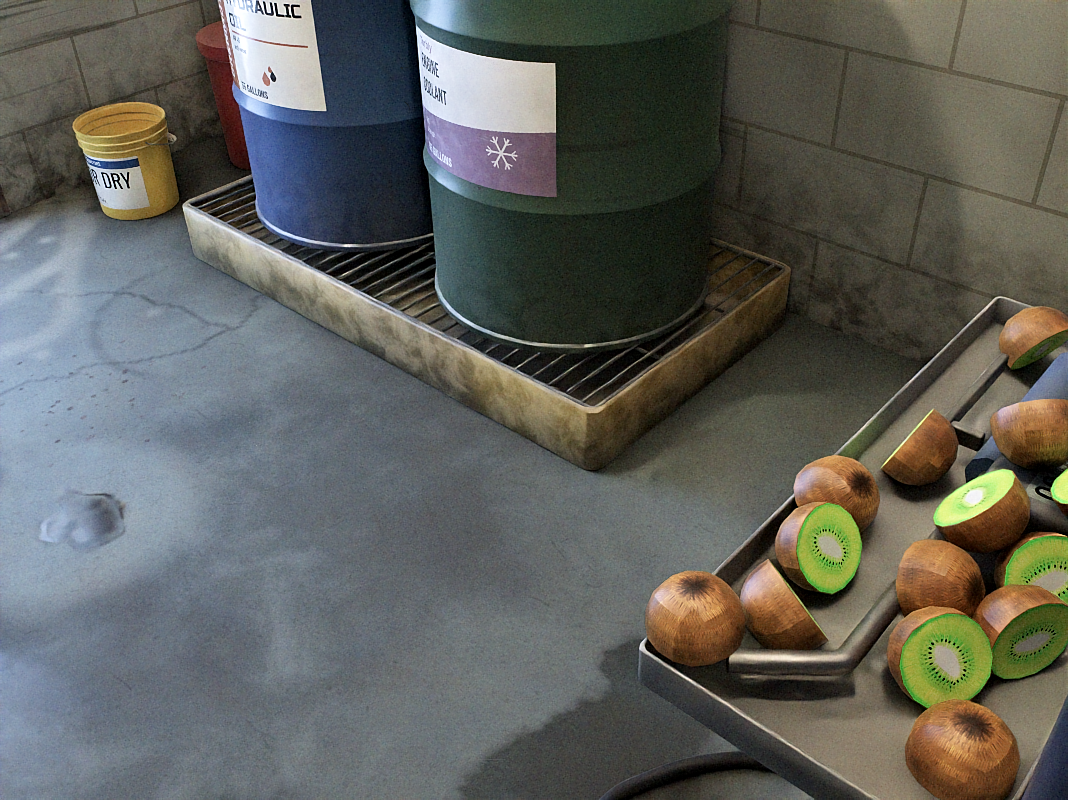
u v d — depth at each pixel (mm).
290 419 2111
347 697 1569
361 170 2254
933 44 1896
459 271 2045
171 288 2532
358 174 2258
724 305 2394
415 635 1660
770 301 2239
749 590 616
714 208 2398
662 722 1522
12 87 2751
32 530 1871
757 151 2250
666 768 1437
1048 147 1844
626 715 1533
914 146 2009
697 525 1844
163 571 1784
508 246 1925
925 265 2108
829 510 657
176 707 1561
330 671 1608
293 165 2279
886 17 1931
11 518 1897
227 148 3075
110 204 2800
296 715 1545
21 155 2837
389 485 1946
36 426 2111
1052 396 756
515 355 2252
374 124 2191
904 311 2189
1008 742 546
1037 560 628
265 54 2148
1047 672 615
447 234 2030
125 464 2011
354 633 1666
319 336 2350
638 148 1806
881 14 1935
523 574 1760
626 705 1546
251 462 2007
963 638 585
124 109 2852
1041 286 1968
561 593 1724
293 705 1559
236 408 2144
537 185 1832
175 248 2691
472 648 1637
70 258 2661
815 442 2018
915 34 1910
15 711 1562
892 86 1984
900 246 2126
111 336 2369
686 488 1921
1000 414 668
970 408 781
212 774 1470
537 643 1642
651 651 615
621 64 1709
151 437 2075
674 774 1436
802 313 2367
